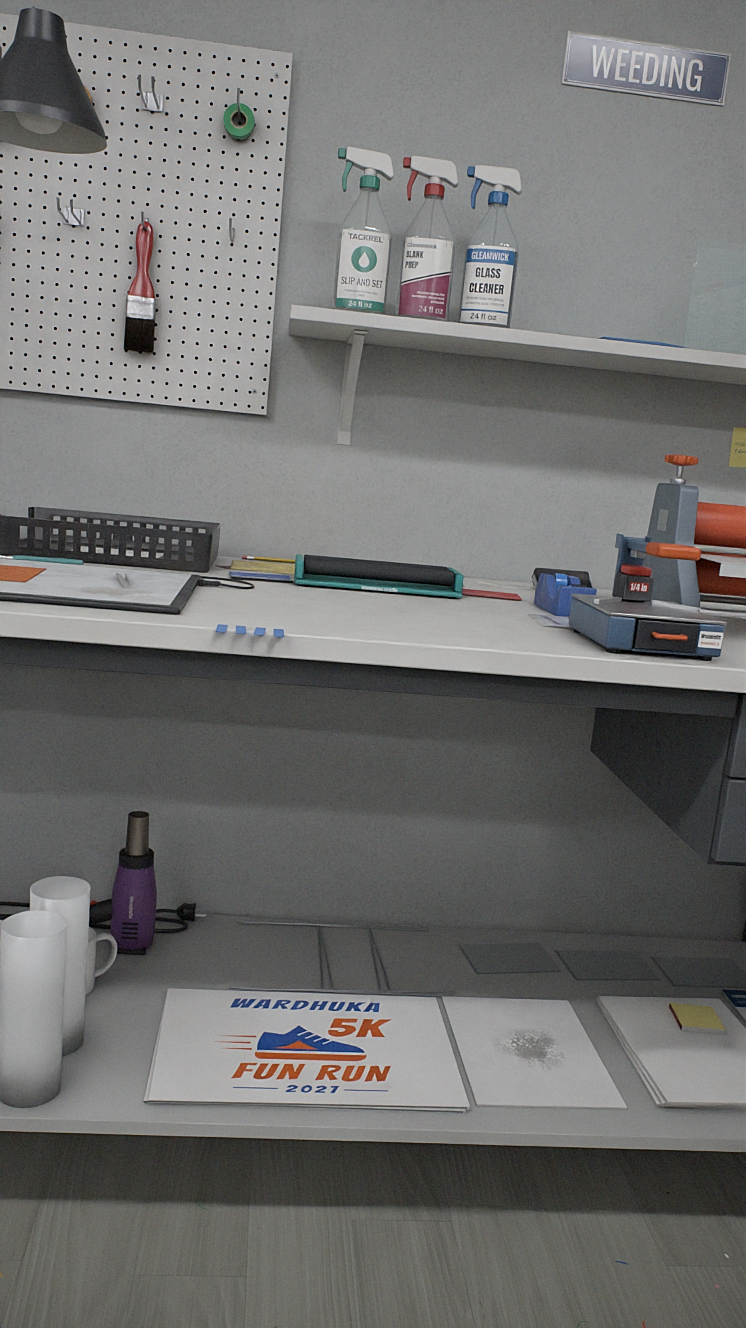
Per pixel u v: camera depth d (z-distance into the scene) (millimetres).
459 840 2155
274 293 1885
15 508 1944
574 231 1930
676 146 1915
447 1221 1552
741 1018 1834
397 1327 1353
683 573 1510
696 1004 1837
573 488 2027
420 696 2085
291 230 1887
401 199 1892
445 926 2192
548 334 1710
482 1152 1716
